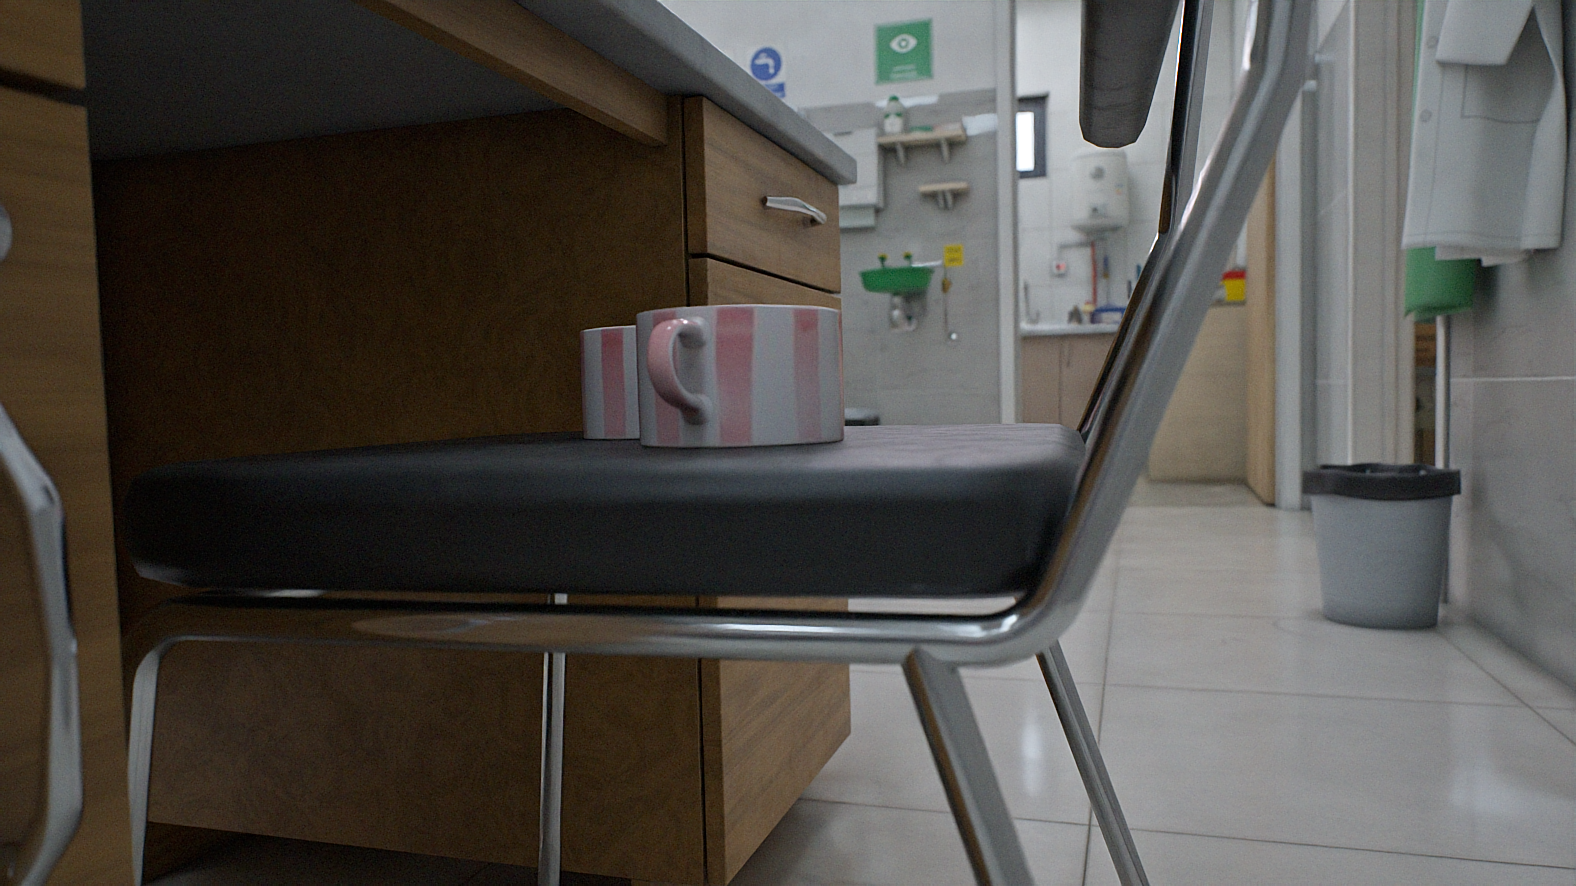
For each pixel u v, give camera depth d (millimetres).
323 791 1040
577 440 636
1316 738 1487
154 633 449
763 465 393
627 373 619
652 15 744
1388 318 3283
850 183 1285
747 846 973
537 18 697
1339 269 3581
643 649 397
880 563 373
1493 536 2053
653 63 804
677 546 388
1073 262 7669
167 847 1150
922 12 4416
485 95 877
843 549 376
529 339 943
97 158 1061
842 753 1475
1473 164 1772
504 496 404
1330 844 1147
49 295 351
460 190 954
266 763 1058
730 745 934
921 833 1202
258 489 427
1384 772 1352
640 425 534
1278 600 2431
